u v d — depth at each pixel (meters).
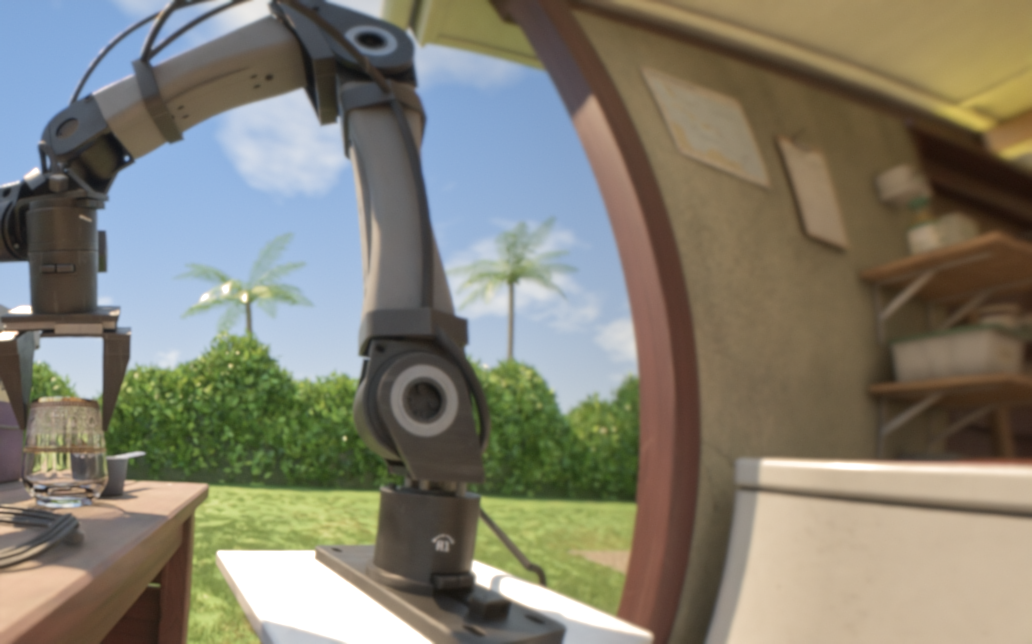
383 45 0.132
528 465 6.575
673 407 0.287
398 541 0.193
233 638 1.601
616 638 0.095
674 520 0.297
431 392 0.173
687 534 0.276
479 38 0.472
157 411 9.679
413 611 0.163
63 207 0.277
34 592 0.153
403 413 0.175
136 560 0.247
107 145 0.280
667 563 0.306
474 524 0.171
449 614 0.151
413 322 0.169
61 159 0.286
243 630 1.669
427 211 0.149
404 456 0.176
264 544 3.240
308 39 0.154
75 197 0.274
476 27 0.436
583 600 1.308
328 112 0.209
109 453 9.865
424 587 0.177
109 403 0.363
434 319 0.162
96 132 0.256
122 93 0.238
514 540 2.864
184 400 9.301
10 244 0.318
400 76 0.143
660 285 0.259
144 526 0.288
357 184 0.197
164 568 0.603
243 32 0.183
